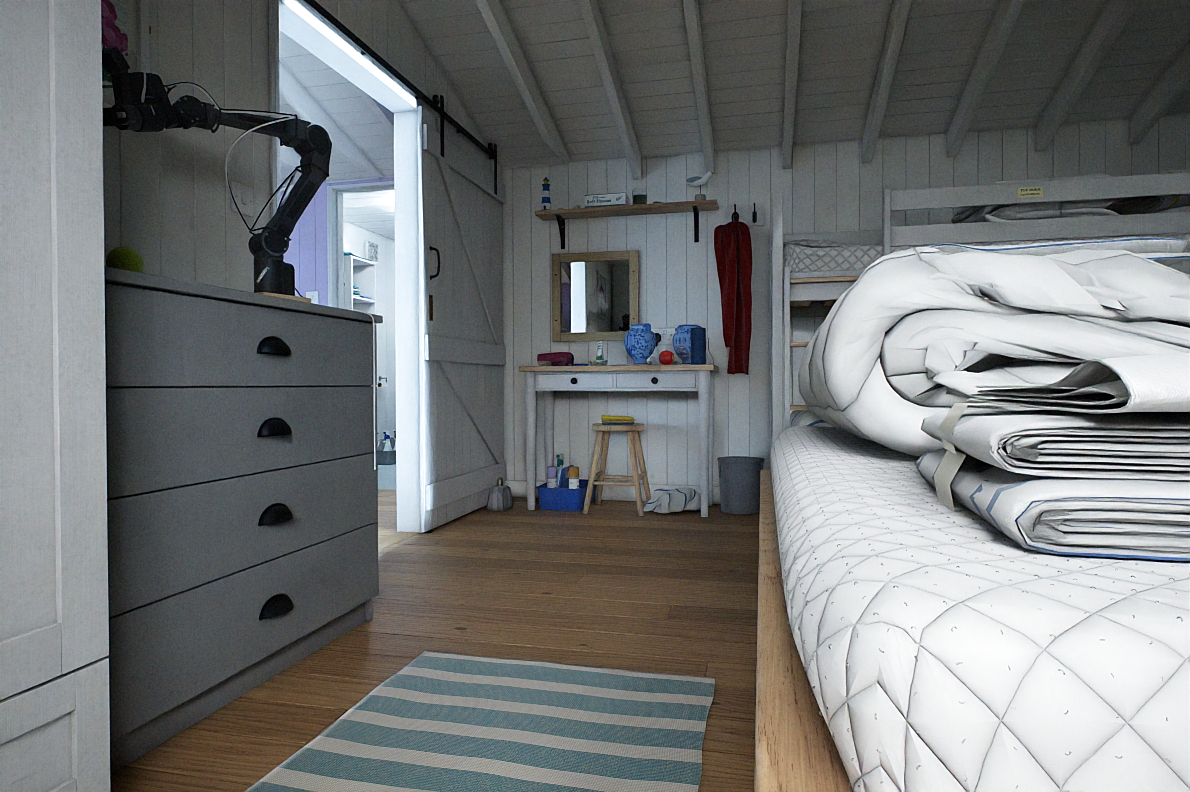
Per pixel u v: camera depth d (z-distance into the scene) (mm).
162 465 1254
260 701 1462
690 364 3592
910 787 309
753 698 1467
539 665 1624
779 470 1012
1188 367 387
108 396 1150
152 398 1233
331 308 1726
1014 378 834
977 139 3528
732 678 1567
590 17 2823
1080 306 819
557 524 3296
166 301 1263
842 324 898
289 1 2245
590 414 4003
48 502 928
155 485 1239
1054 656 293
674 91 3387
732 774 1182
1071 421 447
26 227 901
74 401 955
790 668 510
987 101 3321
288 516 1547
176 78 1827
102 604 995
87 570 973
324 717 1390
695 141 3753
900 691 309
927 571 356
